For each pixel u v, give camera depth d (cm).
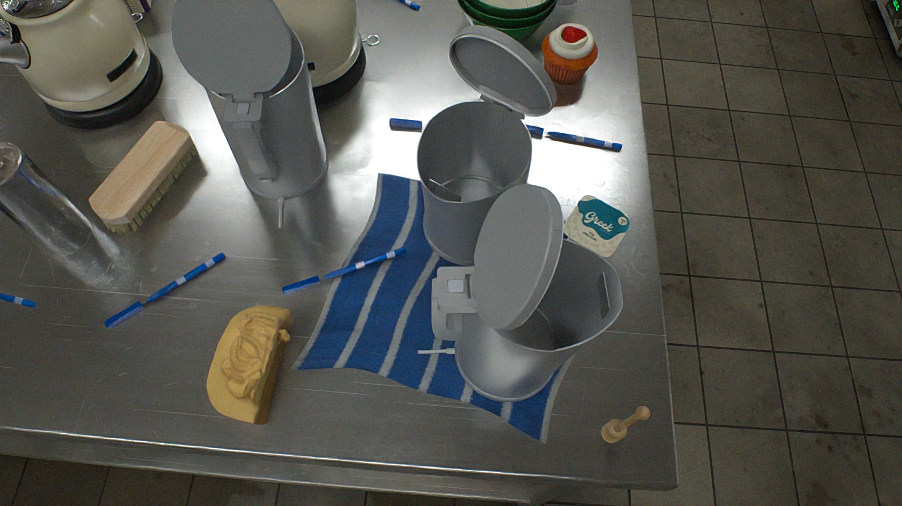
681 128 185.2
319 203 74.0
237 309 67.4
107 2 71.0
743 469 139.2
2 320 65.9
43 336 65.3
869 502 136.1
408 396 63.4
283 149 66.2
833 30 207.8
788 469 139.3
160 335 65.7
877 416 145.5
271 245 71.2
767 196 174.5
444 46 86.6
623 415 63.1
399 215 73.3
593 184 76.3
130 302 67.4
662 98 190.6
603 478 60.1
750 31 206.0
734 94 192.3
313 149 70.3
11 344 64.7
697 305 158.1
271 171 65.0
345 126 79.5
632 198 75.5
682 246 166.1
